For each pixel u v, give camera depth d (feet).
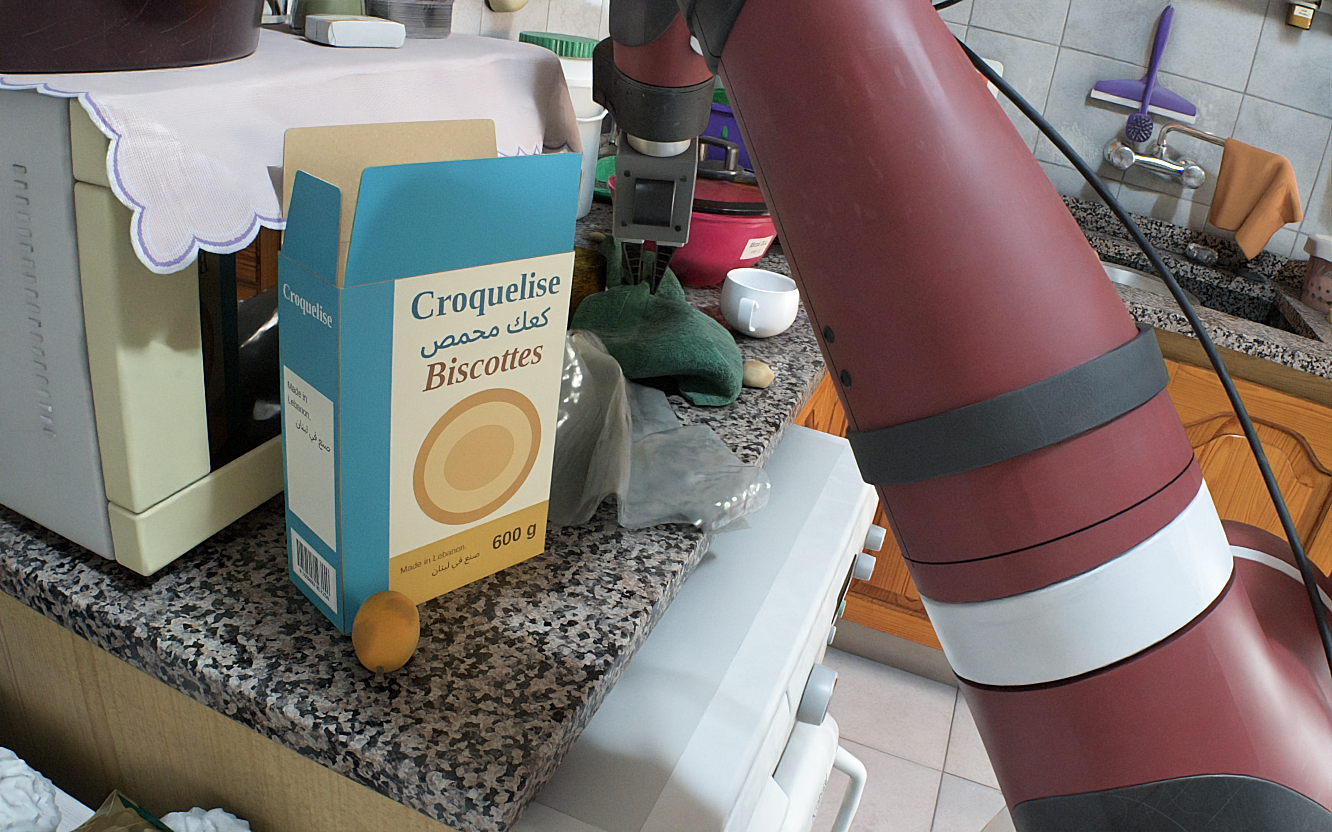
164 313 1.586
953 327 0.903
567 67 4.200
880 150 0.893
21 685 1.941
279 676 1.623
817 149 0.927
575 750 1.803
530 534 2.034
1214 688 0.910
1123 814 0.938
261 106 1.625
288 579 1.868
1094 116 6.413
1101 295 0.930
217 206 1.487
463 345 1.689
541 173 1.642
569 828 1.633
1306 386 4.842
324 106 1.774
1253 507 5.123
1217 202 5.976
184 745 1.745
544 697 1.688
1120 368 0.899
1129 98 6.193
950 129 0.885
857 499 2.863
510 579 1.987
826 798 5.449
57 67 1.457
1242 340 4.766
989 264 0.888
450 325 1.649
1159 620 0.901
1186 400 5.059
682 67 2.340
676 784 1.763
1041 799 1.006
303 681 1.623
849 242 0.938
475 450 1.815
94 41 1.470
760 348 3.403
